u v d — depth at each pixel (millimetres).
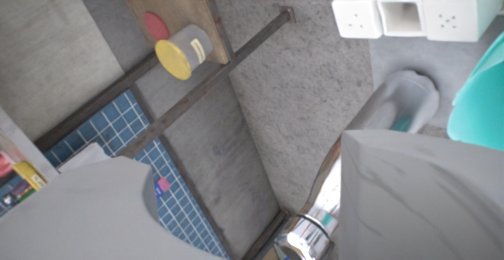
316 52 1402
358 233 102
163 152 1625
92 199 67
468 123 375
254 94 1823
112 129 1430
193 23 1168
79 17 1289
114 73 1430
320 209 396
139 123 1507
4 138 858
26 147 807
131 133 1493
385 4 390
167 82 1610
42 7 1202
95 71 1376
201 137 1830
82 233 55
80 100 1364
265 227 2421
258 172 2222
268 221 2428
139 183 73
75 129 1332
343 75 1394
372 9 388
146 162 1579
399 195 84
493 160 71
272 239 2455
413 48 475
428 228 77
